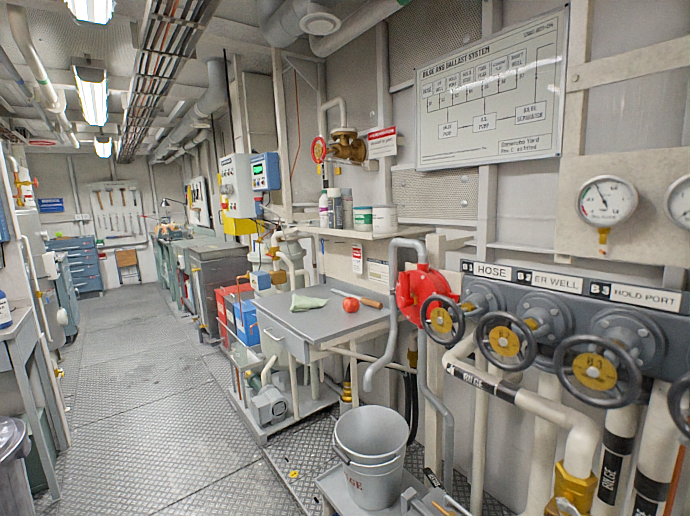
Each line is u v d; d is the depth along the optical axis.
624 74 0.599
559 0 0.971
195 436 1.917
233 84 2.447
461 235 1.387
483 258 1.243
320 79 1.932
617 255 0.648
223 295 2.786
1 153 1.566
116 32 1.639
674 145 0.822
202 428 1.984
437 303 1.096
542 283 0.795
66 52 1.810
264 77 2.351
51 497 1.520
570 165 0.691
